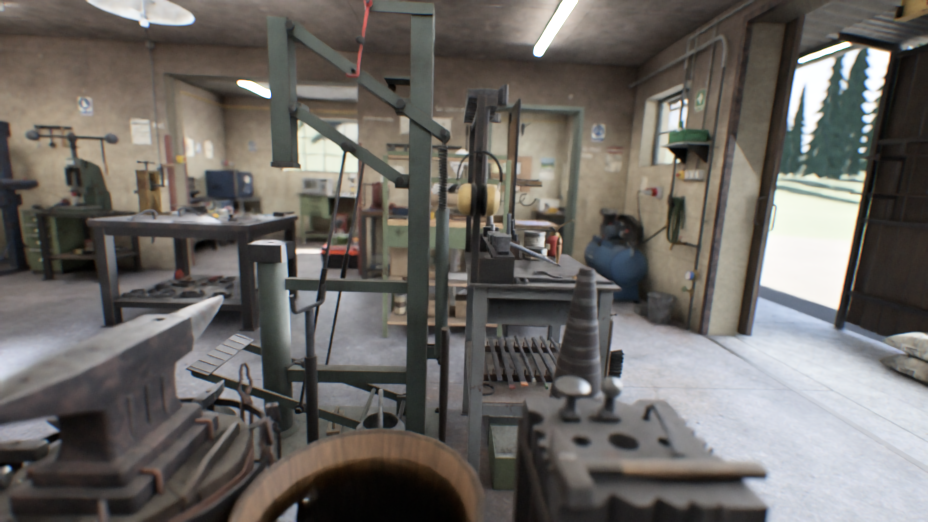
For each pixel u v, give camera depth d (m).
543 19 3.694
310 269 5.537
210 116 7.474
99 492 0.893
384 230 3.066
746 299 3.477
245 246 3.147
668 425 0.881
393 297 3.616
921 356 2.775
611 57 4.677
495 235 1.445
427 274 1.813
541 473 0.834
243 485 1.004
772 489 1.715
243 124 7.956
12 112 4.830
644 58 4.666
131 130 4.899
